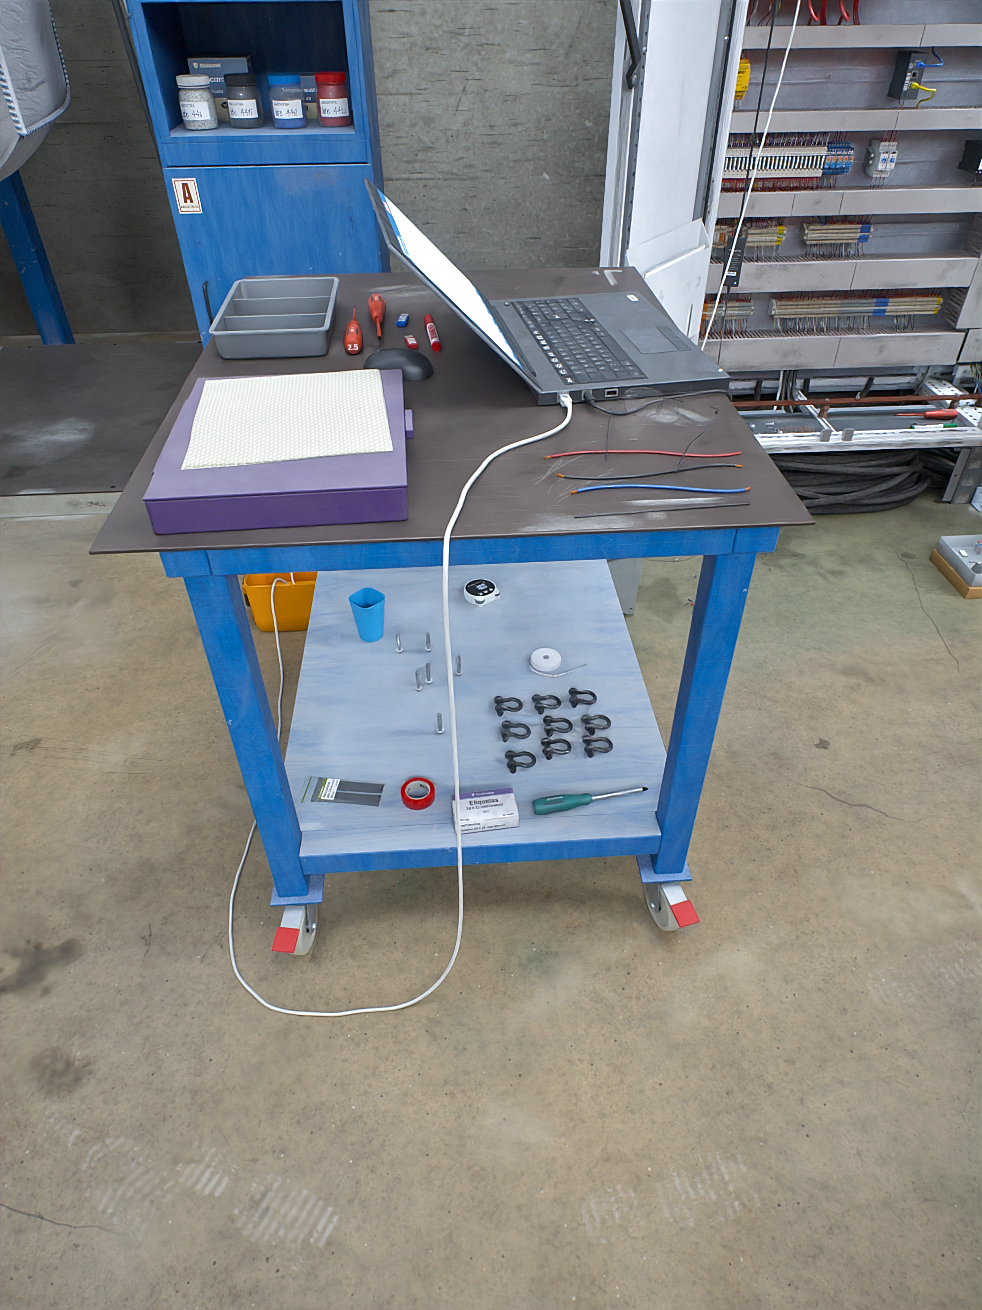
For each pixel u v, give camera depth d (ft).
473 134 7.887
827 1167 3.887
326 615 5.913
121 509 3.020
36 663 6.749
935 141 7.724
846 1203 3.773
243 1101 4.129
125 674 6.637
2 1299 3.519
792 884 5.084
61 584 7.615
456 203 8.253
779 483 3.142
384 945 4.783
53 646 6.917
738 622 3.493
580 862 5.218
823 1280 3.553
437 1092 4.156
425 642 5.669
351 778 4.721
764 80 7.324
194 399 3.427
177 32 6.926
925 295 8.557
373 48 7.414
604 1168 3.889
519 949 4.759
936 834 5.370
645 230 5.960
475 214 8.328
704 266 6.594
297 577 7.551
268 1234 3.694
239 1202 3.791
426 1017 4.454
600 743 4.923
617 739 4.947
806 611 7.230
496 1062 4.268
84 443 9.283
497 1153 3.941
